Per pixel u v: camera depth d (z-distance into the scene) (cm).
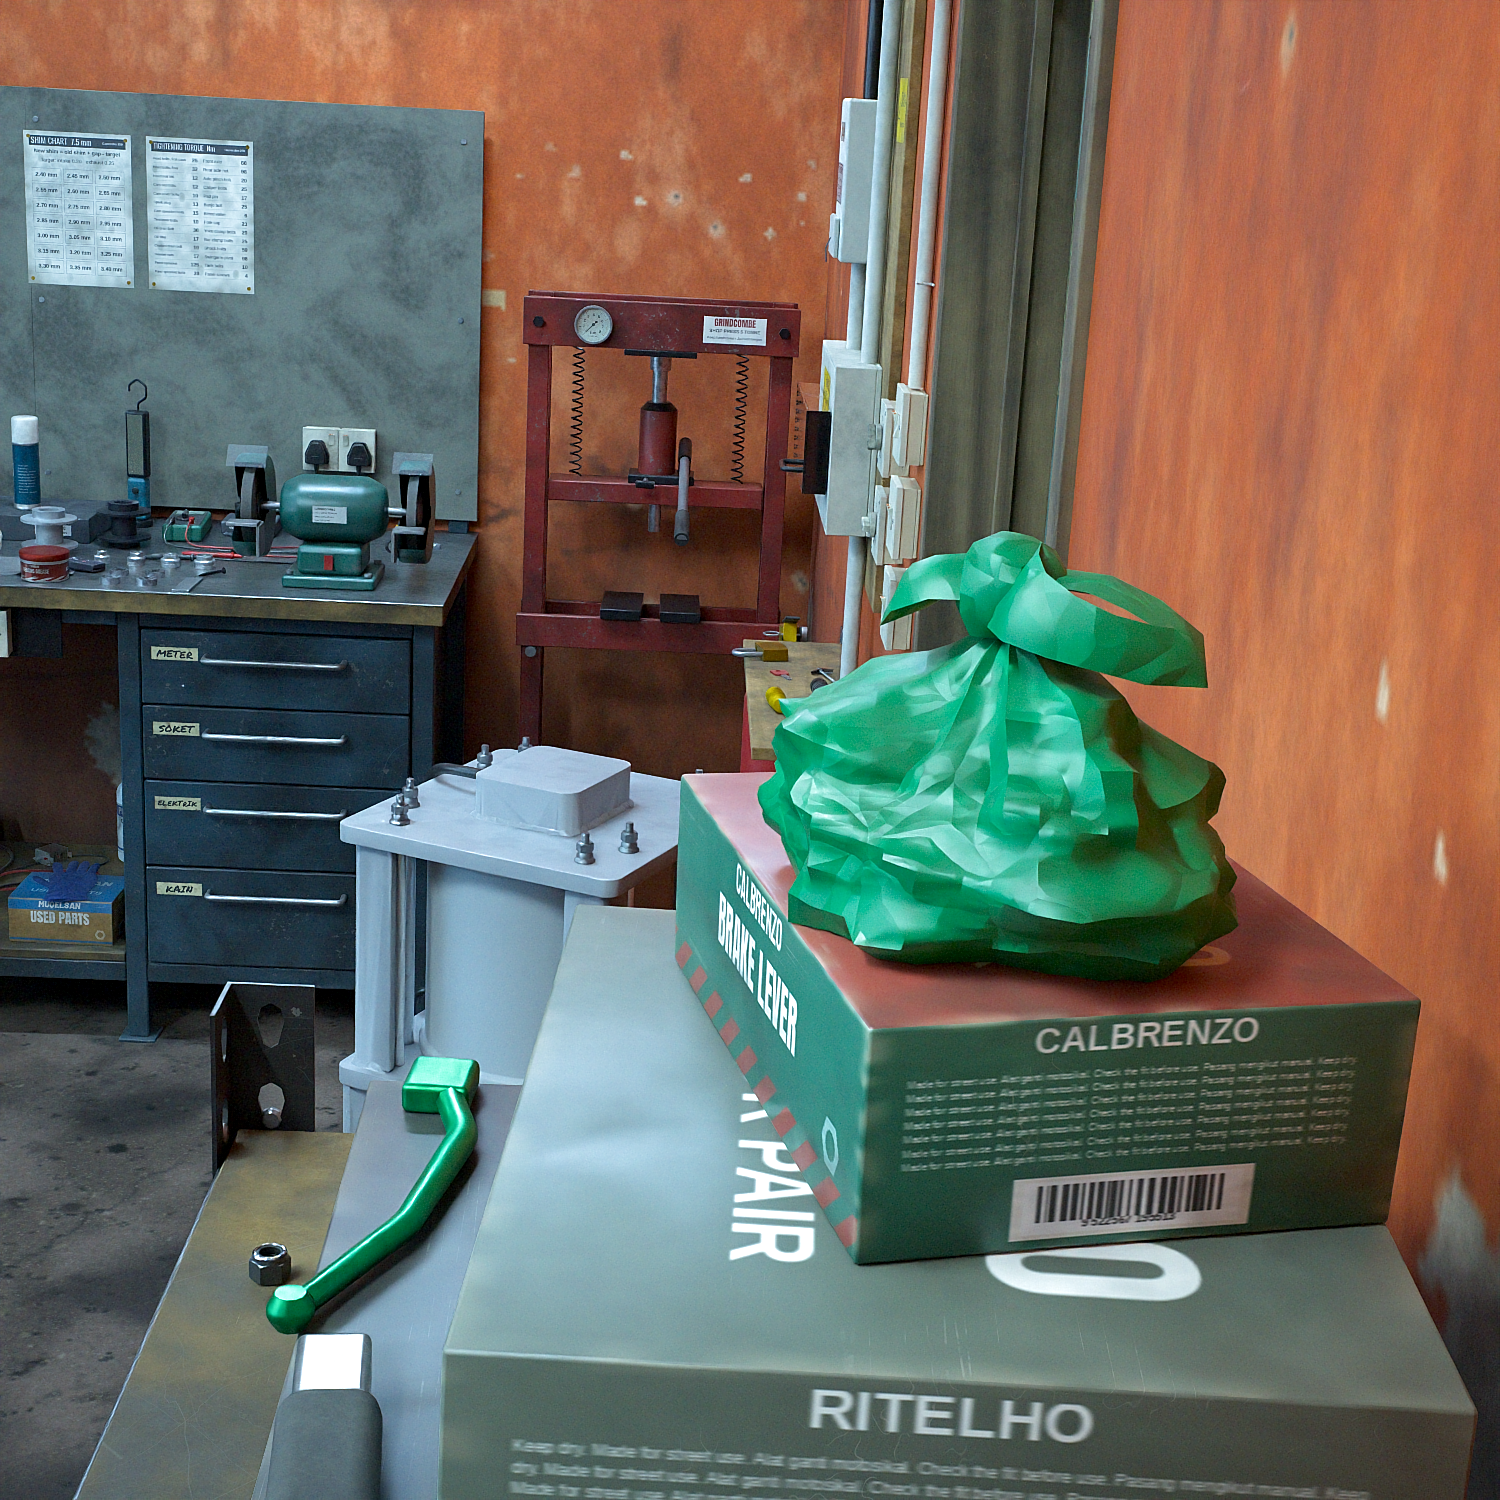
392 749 428.6
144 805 432.4
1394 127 92.8
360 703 425.9
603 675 492.3
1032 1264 58.5
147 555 439.1
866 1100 56.5
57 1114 412.0
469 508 477.1
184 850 433.3
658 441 450.6
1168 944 58.2
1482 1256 77.6
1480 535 80.8
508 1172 61.8
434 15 453.4
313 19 453.1
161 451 472.3
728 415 477.1
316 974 441.8
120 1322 346.0
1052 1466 53.7
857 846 60.2
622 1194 60.9
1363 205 96.6
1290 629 105.2
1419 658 86.8
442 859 304.9
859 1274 57.5
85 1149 399.5
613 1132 64.5
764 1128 65.2
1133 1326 55.8
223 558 444.2
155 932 437.8
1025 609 59.6
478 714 494.1
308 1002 101.1
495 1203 60.1
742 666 492.4
